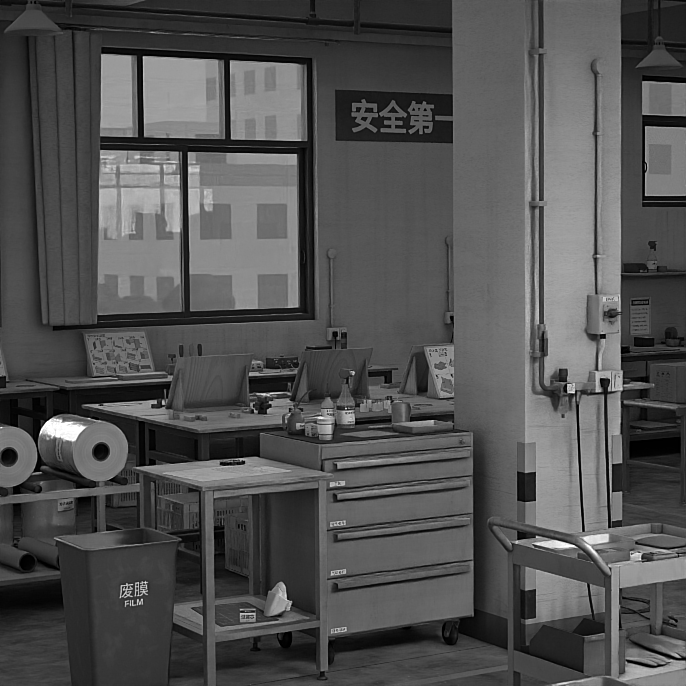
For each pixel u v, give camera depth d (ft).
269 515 22.974
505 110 22.561
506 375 22.780
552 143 22.475
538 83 22.101
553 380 22.581
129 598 20.644
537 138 22.342
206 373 29.368
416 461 22.371
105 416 29.666
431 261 41.166
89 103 35.723
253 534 22.944
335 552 21.918
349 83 39.714
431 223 41.111
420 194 40.903
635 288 44.570
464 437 22.966
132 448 28.741
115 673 20.657
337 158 39.644
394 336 40.715
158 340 37.485
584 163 22.772
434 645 23.286
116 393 37.023
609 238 23.061
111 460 26.268
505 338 22.766
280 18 34.708
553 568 15.520
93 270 36.087
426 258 41.085
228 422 27.281
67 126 35.422
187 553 27.082
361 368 31.056
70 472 26.521
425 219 41.014
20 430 25.731
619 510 23.375
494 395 23.030
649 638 16.572
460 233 23.554
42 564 26.343
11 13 35.229
